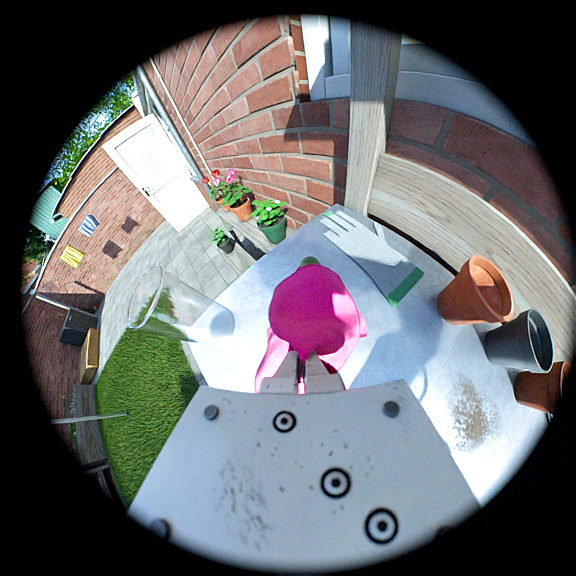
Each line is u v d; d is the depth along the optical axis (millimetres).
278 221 564
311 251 257
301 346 92
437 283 194
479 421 81
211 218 2064
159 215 2597
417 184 157
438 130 80
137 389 970
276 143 310
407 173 156
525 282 75
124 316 1536
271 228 526
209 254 1627
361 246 240
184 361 1026
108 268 2045
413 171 146
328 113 163
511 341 78
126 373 1042
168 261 1806
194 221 2189
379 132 125
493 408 80
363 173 206
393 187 195
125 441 606
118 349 1268
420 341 164
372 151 159
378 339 178
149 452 603
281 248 272
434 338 160
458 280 129
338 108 143
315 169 317
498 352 97
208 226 1961
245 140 365
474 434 75
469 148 67
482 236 117
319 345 97
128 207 1810
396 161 153
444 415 109
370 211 278
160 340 1212
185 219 2091
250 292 240
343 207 305
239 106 228
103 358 1246
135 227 2228
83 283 1502
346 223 271
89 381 1001
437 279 196
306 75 113
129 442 618
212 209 2236
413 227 222
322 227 282
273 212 480
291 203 533
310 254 255
